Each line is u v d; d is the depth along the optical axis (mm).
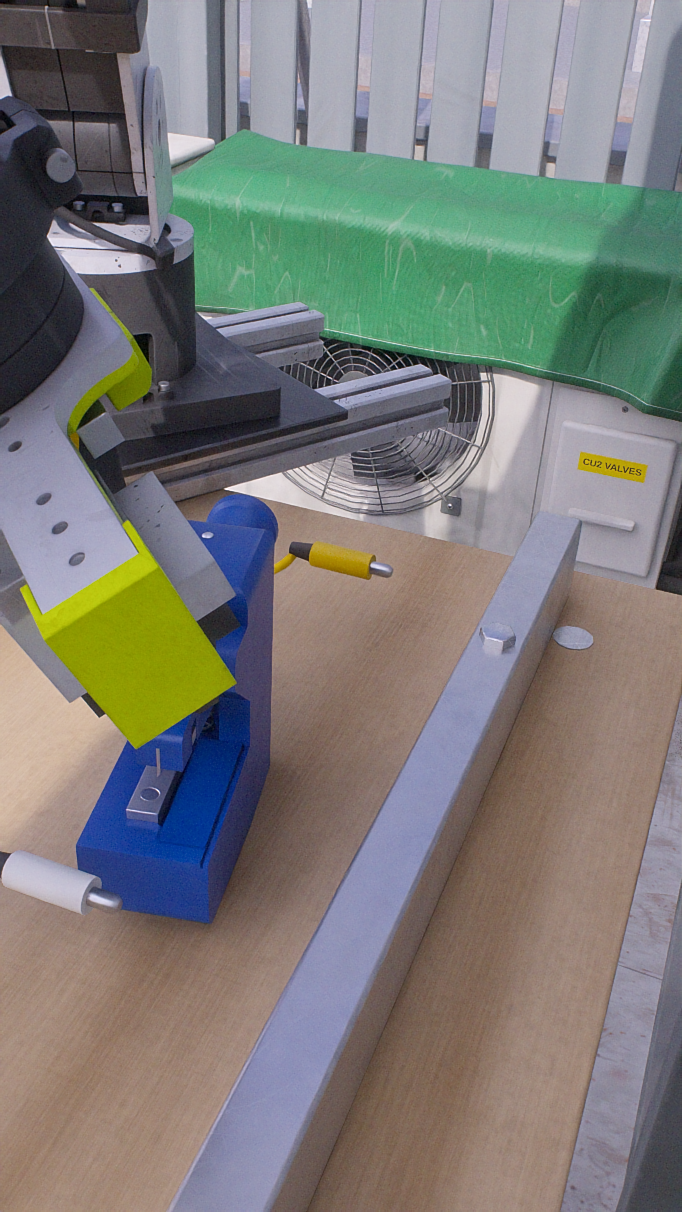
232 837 371
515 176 1821
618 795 427
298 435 624
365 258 1682
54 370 231
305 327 754
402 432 671
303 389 637
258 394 594
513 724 458
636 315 1585
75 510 199
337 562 475
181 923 366
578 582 551
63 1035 330
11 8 452
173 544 236
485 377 1739
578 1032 340
